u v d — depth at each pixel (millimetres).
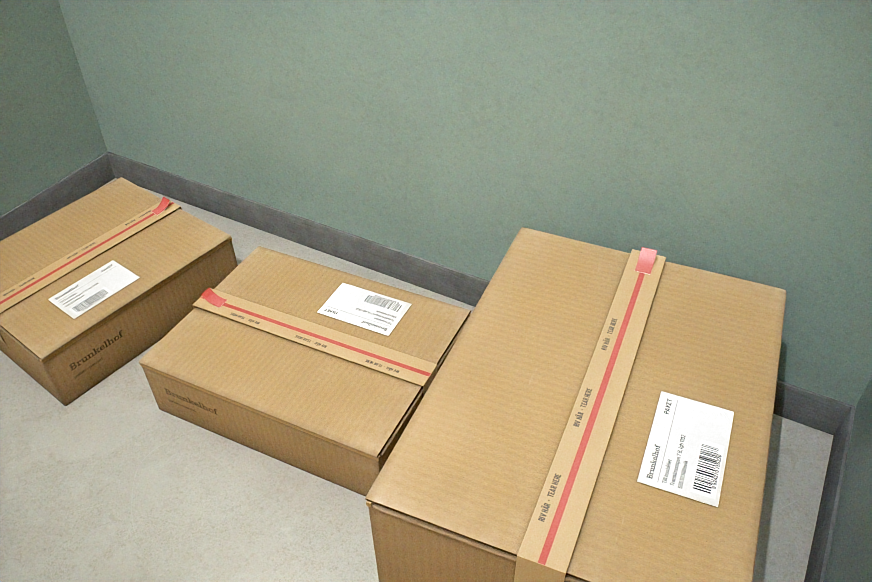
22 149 1152
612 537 535
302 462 831
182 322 905
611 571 515
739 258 802
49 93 1162
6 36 1068
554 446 597
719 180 760
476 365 666
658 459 584
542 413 624
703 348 678
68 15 1131
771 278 797
